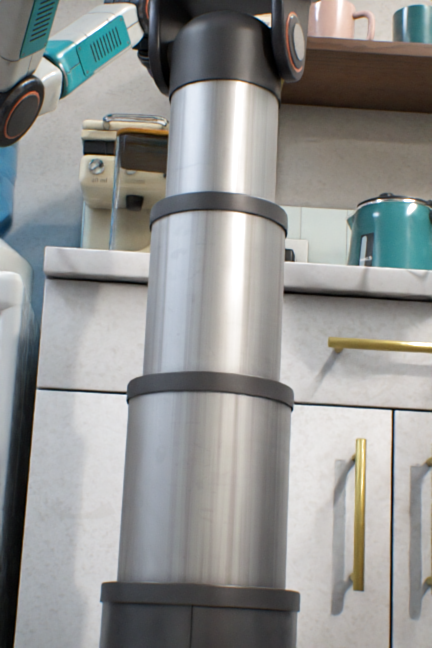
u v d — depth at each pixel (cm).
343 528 134.0
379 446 136.3
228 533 95.7
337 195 200.1
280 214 105.7
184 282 101.8
